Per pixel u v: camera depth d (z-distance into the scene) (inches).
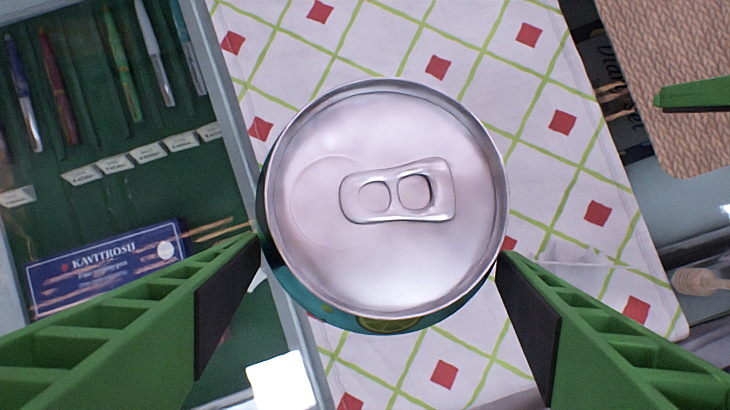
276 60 18.62
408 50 18.45
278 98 18.48
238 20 18.81
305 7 18.76
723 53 17.89
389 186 5.35
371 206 5.35
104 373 2.79
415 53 18.43
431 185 5.38
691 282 16.36
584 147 17.87
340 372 17.49
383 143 5.49
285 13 18.77
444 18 18.50
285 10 18.78
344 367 17.50
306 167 5.38
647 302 17.26
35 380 2.59
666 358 3.46
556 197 17.74
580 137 17.90
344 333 17.60
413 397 17.24
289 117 18.40
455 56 18.36
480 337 17.41
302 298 5.39
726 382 3.03
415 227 5.34
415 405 17.19
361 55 18.50
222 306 4.70
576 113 17.99
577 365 3.67
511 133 18.02
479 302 17.51
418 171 5.39
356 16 18.65
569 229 17.61
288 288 5.46
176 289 3.96
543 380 4.22
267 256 5.52
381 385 17.38
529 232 17.66
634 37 18.07
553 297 4.35
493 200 5.49
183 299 3.86
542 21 18.34
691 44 17.97
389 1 18.65
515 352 17.26
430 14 18.54
